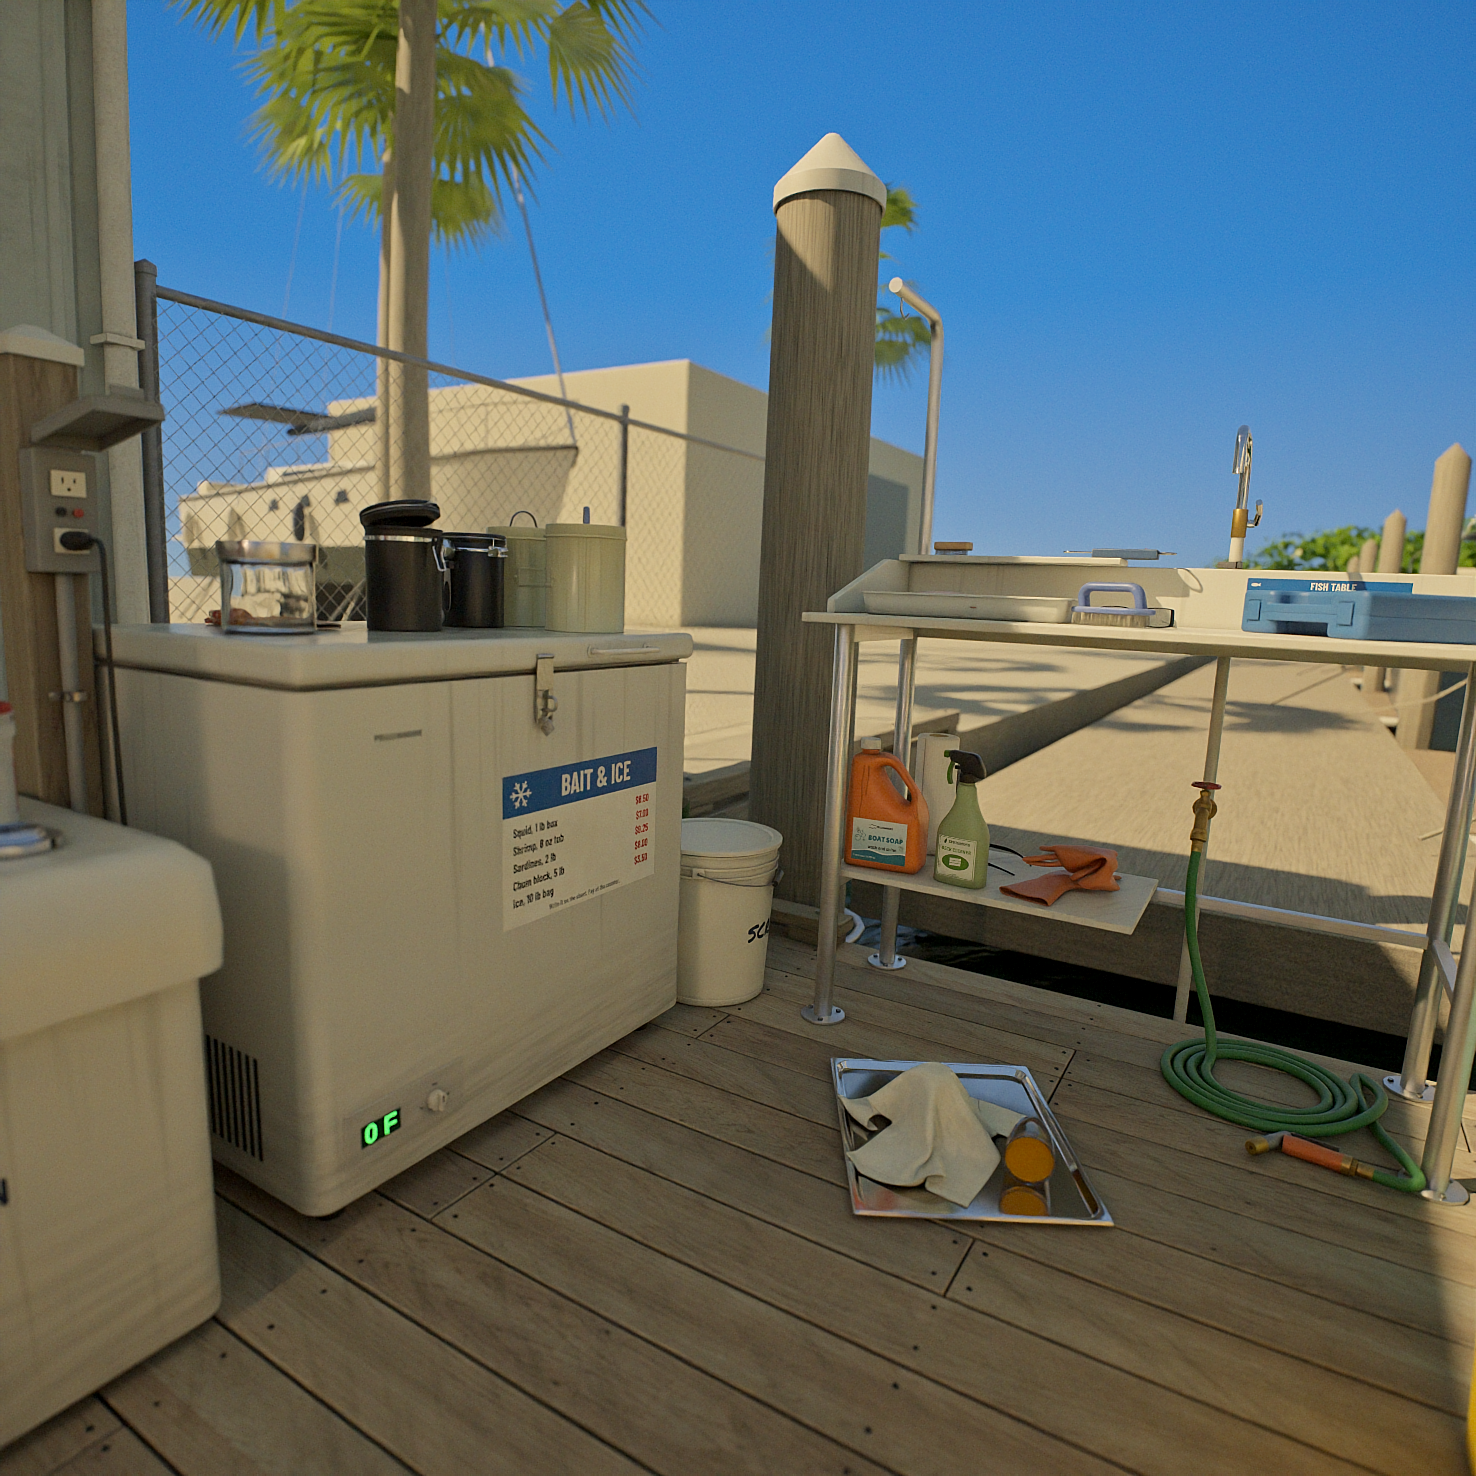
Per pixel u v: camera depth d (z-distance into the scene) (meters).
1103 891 1.977
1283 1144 1.613
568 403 4.554
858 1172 1.533
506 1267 1.285
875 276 2.562
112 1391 1.050
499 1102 1.573
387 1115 1.363
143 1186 1.045
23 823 1.035
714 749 5.630
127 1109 1.021
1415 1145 1.657
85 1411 1.022
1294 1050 2.017
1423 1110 1.779
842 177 2.434
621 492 4.982
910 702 2.309
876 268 2.563
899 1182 1.503
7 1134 0.920
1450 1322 1.230
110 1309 1.026
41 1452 0.968
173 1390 1.057
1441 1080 1.500
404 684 1.315
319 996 1.247
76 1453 0.971
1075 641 2.201
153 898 1.004
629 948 1.846
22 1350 0.950
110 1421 1.012
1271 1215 1.454
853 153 2.506
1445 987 1.603
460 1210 1.402
